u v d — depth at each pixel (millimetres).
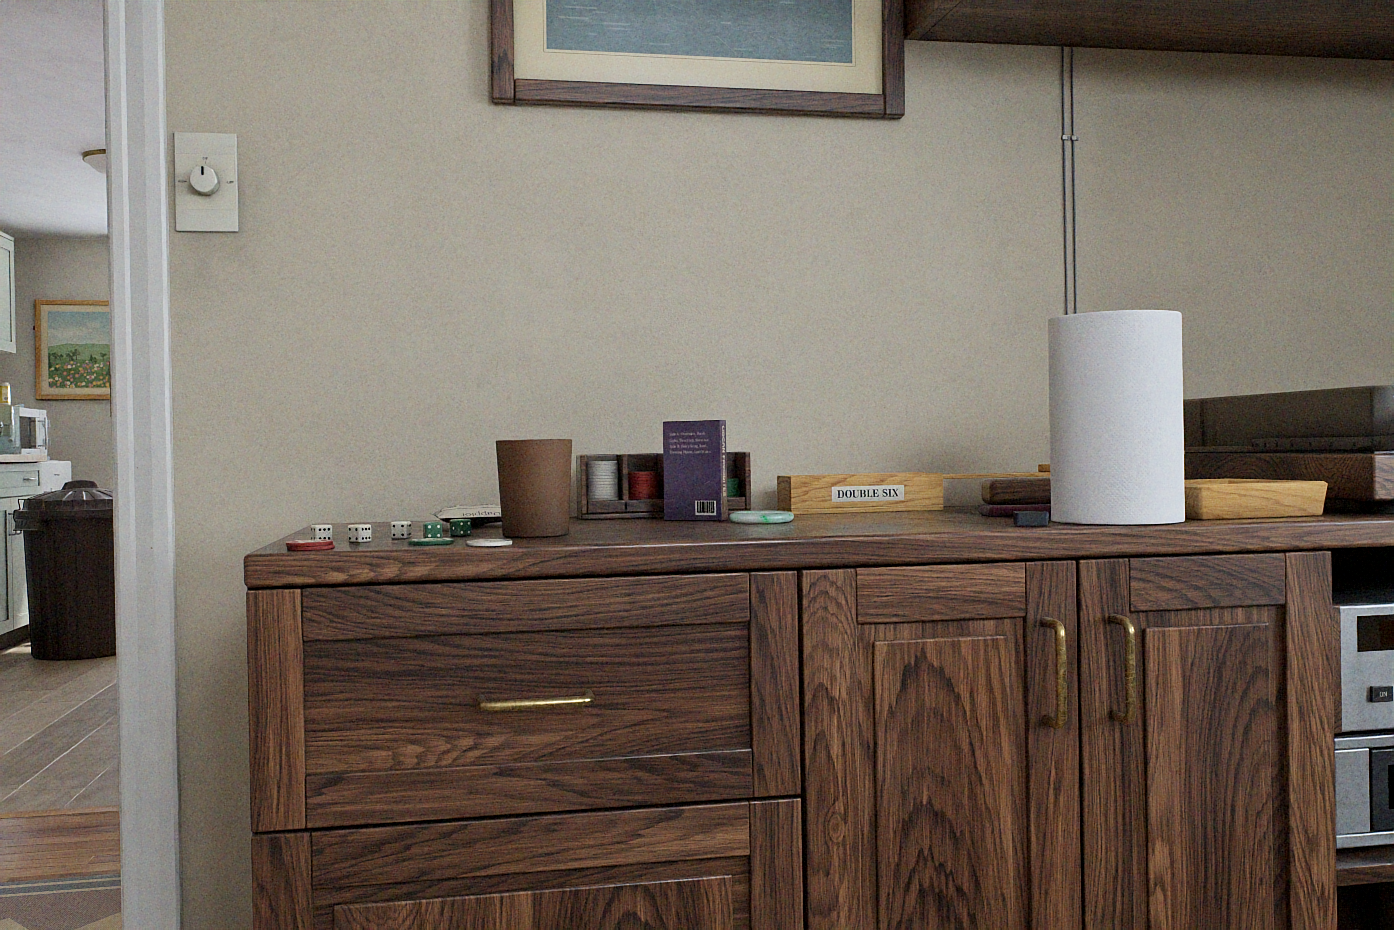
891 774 1110
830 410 1575
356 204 1471
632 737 1074
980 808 1125
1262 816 1175
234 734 1448
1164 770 1157
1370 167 1711
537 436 1509
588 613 1060
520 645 1057
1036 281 1624
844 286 1578
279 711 1015
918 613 1112
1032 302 1623
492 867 1046
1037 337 1624
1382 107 1714
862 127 1581
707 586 1078
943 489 1602
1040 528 1139
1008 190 1617
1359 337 1708
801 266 1568
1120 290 1645
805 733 1094
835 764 1099
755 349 1557
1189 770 1162
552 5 1502
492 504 1361
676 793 1074
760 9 1548
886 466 1588
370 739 1035
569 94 1495
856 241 1580
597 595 1061
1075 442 1178
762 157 1558
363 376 1473
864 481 1466
